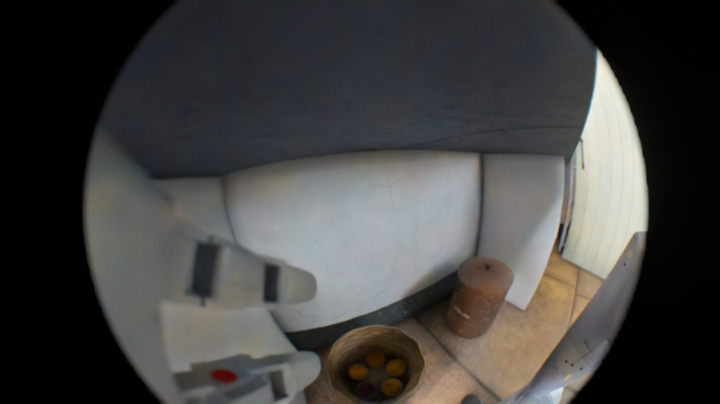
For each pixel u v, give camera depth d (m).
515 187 0.537
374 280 0.577
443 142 0.353
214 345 0.122
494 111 0.110
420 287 0.684
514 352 0.284
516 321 0.430
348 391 0.299
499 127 0.164
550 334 0.226
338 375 0.347
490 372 0.262
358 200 0.492
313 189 0.436
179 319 0.080
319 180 0.437
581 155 0.360
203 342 0.102
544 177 0.382
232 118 0.080
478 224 0.771
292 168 0.406
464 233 0.730
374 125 0.187
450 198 0.637
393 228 0.557
